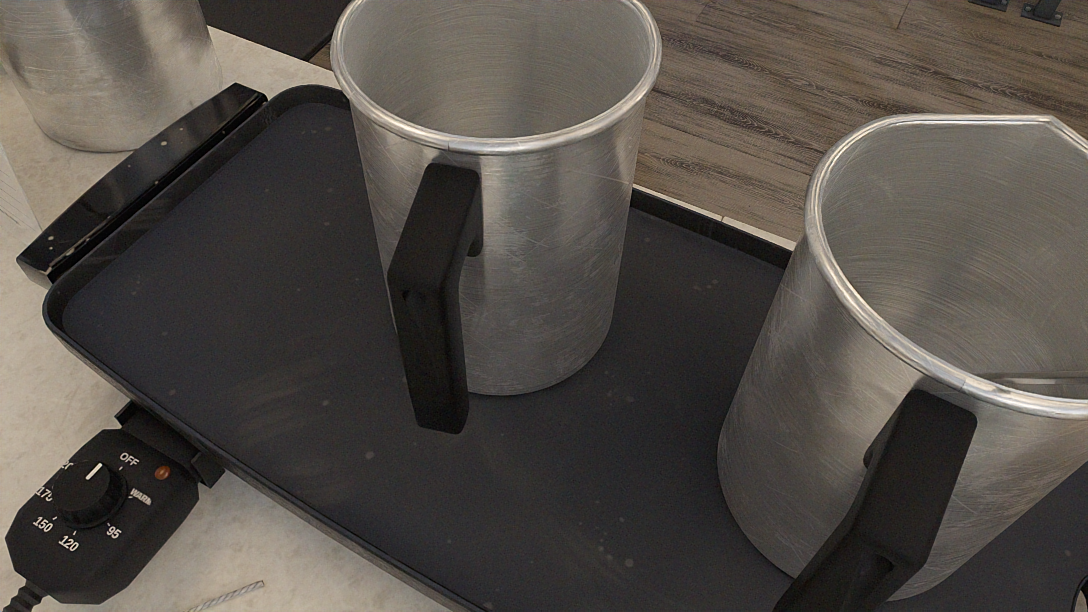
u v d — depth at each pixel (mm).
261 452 380
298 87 520
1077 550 359
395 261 264
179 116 575
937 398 228
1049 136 284
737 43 1906
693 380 408
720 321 431
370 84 343
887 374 237
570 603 341
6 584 393
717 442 388
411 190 300
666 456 383
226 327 422
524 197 292
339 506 365
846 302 233
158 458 387
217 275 442
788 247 533
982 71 1861
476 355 371
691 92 1794
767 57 1876
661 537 359
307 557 403
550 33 366
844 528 226
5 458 432
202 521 413
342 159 499
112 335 417
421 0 343
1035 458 239
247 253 452
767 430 308
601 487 373
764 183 1628
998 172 300
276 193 480
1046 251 303
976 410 226
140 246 454
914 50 1903
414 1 342
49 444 437
